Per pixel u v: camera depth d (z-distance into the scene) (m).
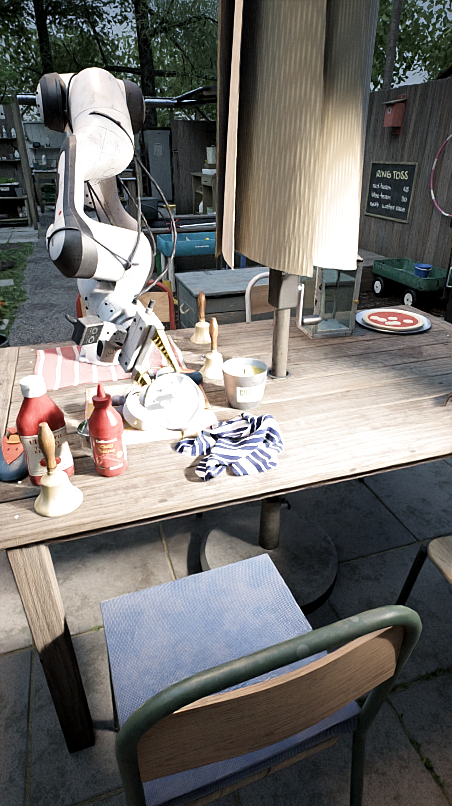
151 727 0.451
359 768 0.792
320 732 0.727
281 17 0.835
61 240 0.755
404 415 1.102
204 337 1.508
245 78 0.928
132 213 5.268
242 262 4.128
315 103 0.856
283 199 0.941
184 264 5.655
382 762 1.127
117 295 0.840
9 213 9.229
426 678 1.304
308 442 1.002
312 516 1.881
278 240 0.976
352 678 0.569
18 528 0.776
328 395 1.193
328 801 1.059
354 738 0.770
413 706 1.241
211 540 1.662
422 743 1.163
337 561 1.601
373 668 0.587
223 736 0.518
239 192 1.017
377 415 1.103
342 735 1.179
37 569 0.853
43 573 0.861
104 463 0.876
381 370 1.326
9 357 1.415
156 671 0.810
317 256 1.002
